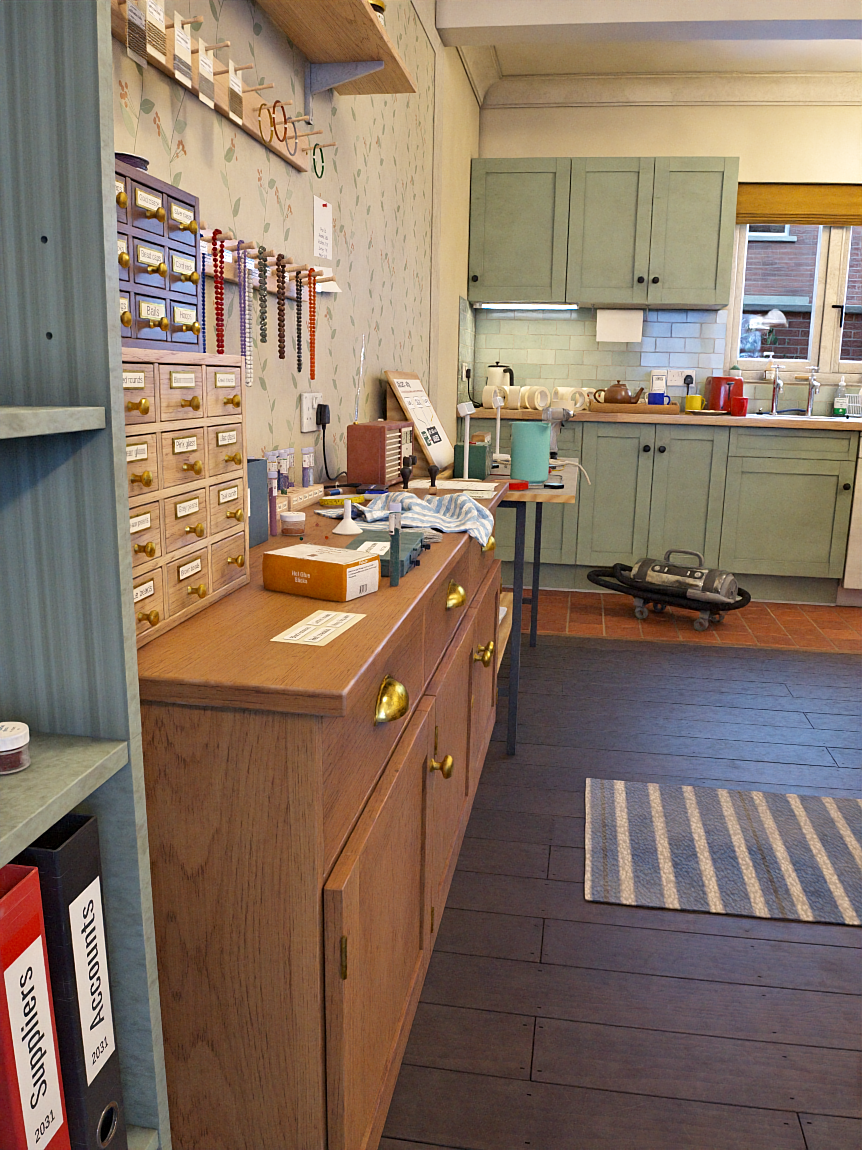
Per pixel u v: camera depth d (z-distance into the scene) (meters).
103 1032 0.662
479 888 1.887
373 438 2.030
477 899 1.846
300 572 1.031
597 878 1.923
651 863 1.987
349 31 1.686
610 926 1.759
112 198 0.595
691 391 4.793
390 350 2.859
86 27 0.561
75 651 0.658
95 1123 0.654
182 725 0.770
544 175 4.397
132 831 0.684
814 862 1.995
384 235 2.685
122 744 0.660
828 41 3.874
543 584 4.631
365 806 0.957
